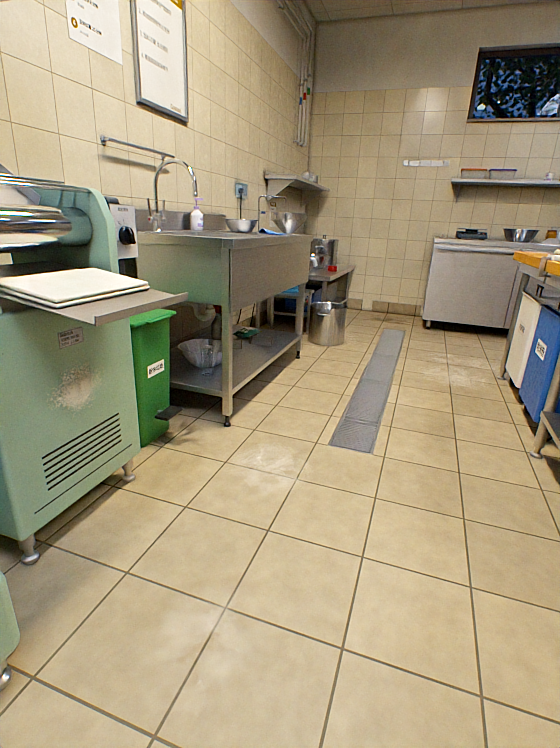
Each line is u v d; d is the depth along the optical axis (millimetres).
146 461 1636
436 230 4264
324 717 811
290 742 769
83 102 1630
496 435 1982
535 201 3907
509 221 4028
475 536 1318
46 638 936
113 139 1741
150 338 1622
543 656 948
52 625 966
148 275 1851
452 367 2935
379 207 4372
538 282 3508
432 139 4022
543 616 1049
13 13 1319
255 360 2317
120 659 900
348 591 1098
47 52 1452
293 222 3125
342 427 2003
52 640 932
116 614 1002
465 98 3833
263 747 760
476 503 1479
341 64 4071
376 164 4252
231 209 2959
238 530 1296
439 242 3654
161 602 1040
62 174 1592
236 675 880
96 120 1705
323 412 2137
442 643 970
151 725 784
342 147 4306
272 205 3678
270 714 812
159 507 1381
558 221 3897
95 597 1044
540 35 3519
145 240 1752
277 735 779
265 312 3911
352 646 953
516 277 3550
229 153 2805
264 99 3191
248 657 918
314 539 1274
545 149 3757
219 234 2253
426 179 4147
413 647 957
